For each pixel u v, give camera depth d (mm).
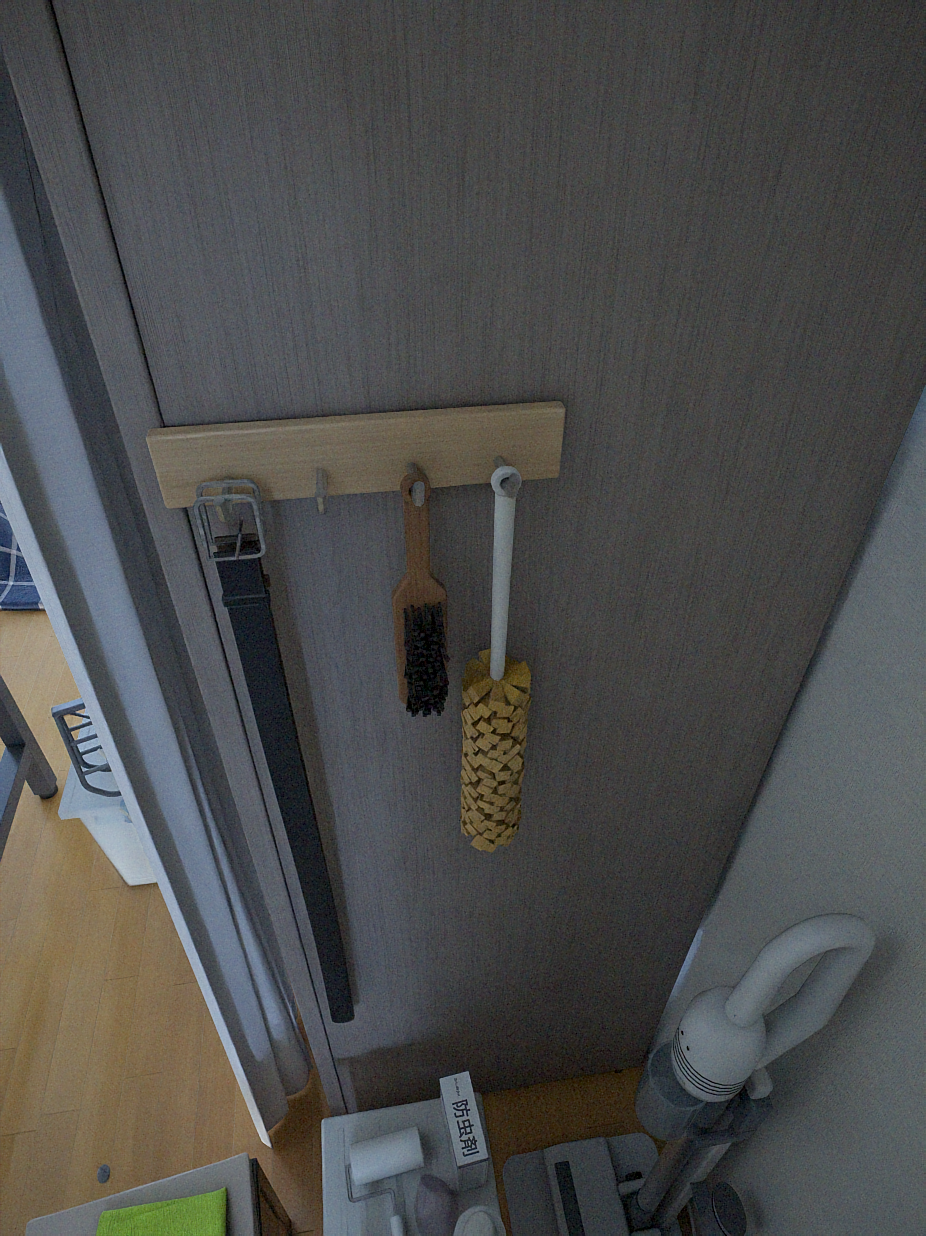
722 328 576
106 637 716
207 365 535
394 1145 1132
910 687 711
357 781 856
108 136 442
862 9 459
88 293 490
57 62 415
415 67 444
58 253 656
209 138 450
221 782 1124
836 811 847
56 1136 1520
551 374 579
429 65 444
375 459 580
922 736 702
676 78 467
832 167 514
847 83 483
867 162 515
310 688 752
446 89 453
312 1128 1533
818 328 588
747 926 1089
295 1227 1416
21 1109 1555
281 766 719
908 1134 779
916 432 672
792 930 728
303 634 706
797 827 931
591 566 706
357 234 496
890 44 473
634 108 474
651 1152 1499
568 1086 1590
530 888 1065
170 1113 1551
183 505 580
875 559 742
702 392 608
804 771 903
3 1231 1409
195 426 553
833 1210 936
